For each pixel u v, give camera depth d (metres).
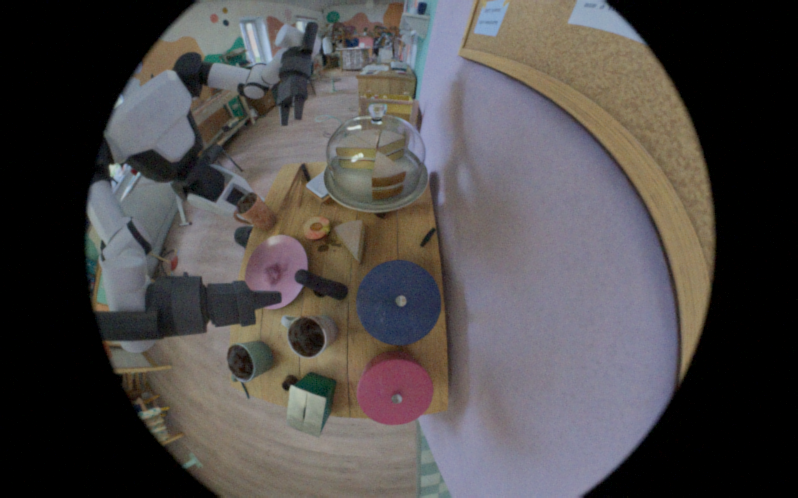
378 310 0.271
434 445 0.297
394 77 0.770
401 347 0.315
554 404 0.073
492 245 0.240
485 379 0.199
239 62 1.044
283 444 0.426
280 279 0.329
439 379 0.288
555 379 0.087
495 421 0.138
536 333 0.133
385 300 0.280
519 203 0.180
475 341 0.256
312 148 1.629
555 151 0.113
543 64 0.077
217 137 1.291
